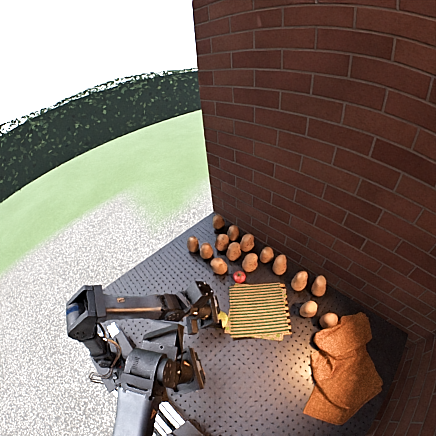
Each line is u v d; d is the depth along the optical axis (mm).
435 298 496
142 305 436
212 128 959
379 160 497
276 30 478
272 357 618
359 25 316
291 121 650
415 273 544
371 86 401
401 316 660
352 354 551
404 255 559
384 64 339
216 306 626
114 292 838
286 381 544
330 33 384
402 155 434
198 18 614
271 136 747
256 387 538
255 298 808
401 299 632
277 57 539
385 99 393
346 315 705
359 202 618
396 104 377
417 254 515
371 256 675
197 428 427
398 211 519
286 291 827
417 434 226
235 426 433
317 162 665
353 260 753
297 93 573
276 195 900
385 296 695
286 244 1027
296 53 490
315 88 522
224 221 1189
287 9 407
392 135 430
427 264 493
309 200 779
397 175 473
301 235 914
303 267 1020
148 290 853
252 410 475
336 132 556
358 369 522
